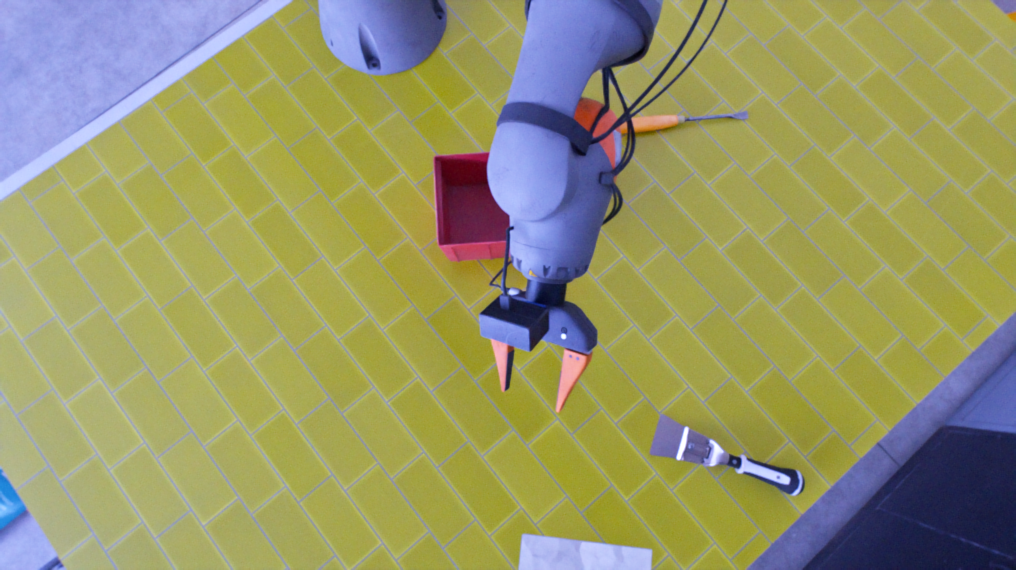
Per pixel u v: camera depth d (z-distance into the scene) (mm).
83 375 878
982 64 984
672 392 876
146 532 835
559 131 490
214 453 856
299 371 880
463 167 863
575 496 846
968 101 971
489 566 827
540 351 887
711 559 830
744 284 909
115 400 871
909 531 1441
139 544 832
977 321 899
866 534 1545
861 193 939
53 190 935
